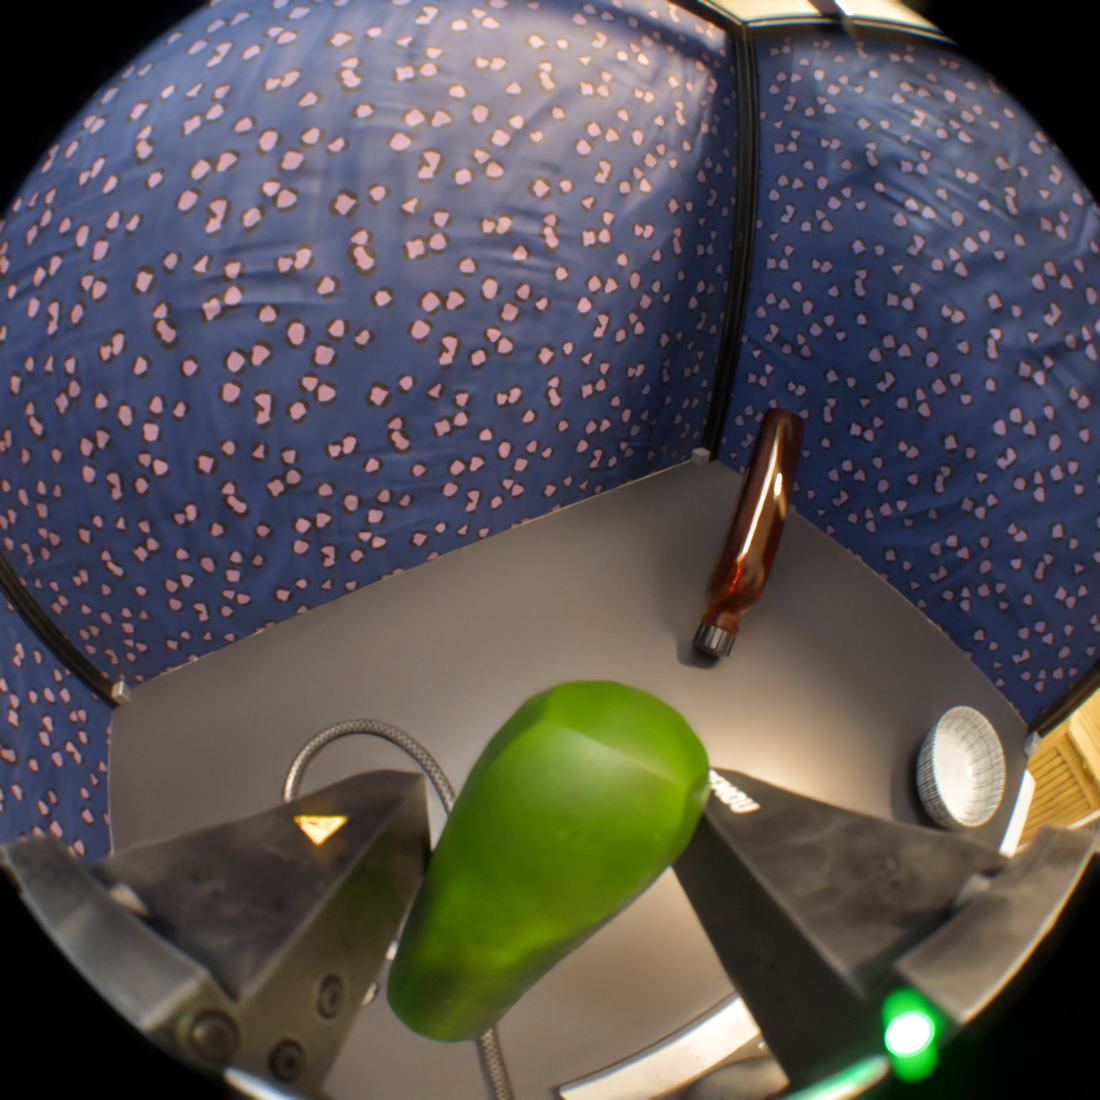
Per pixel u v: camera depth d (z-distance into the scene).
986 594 0.219
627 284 0.306
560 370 0.331
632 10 0.098
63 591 0.148
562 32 0.113
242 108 0.071
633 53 0.140
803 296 0.303
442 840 0.065
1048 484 0.135
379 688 0.275
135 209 0.071
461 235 0.216
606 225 0.259
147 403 0.155
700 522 0.417
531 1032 0.094
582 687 0.066
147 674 0.243
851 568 0.354
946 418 0.221
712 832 0.052
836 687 0.256
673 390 0.419
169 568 0.222
